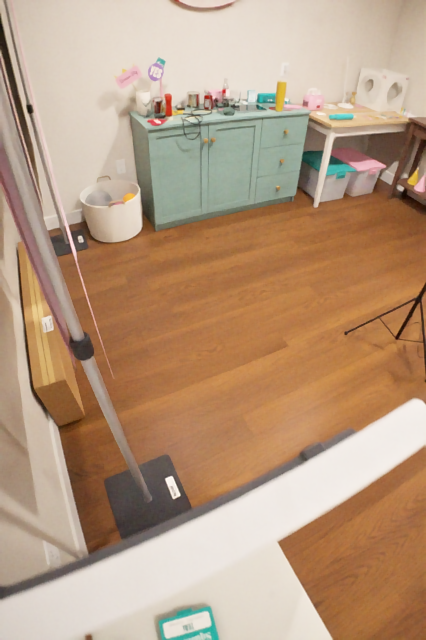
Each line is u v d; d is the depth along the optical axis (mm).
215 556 247
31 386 1388
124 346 1923
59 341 1591
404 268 2524
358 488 290
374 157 3681
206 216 2880
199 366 1846
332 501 280
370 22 2729
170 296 2221
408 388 1773
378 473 298
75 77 2128
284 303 2209
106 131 2464
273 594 570
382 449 311
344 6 2542
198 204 2739
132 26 2068
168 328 2029
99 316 2078
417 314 2177
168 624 519
